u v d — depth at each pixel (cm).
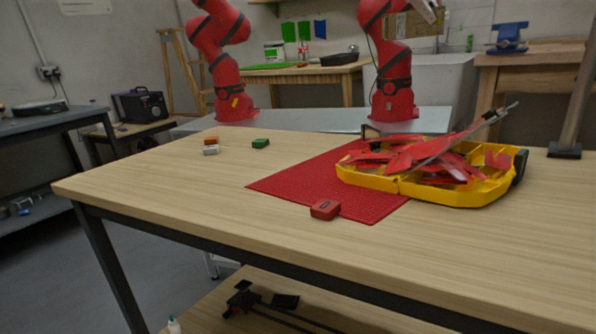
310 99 309.8
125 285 111.0
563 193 62.5
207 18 133.3
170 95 325.6
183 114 325.3
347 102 228.2
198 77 366.3
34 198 249.3
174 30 285.8
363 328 118.5
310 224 61.0
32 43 254.7
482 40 224.8
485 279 44.5
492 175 67.7
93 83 293.5
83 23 278.2
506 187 62.7
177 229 69.9
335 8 263.5
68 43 272.9
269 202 70.4
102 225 100.8
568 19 200.1
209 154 102.2
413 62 240.4
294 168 85.3
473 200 59.4
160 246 223.9
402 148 81.5
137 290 185.9
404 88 121.7
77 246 233.8
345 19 263.4
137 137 287.9
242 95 149.0
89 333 160.9
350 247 53.6
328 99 300.8
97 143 306.4
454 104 199.5
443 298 44.2
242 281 125.7
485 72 180.1
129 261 211.7
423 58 236.2
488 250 49.7
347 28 265.6
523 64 167.0
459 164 65.0
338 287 57.6
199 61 304.7
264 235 59.1
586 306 39.0
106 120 238.7
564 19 200.9
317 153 94.9
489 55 172.2
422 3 58.2
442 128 113.5
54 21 262.6
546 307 39.4
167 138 361.6
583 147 223.7
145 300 178.0
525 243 50.4
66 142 280.6
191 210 70.4
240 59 328.8
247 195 74.5
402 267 48.1
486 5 215.7
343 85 224.3
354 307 127.6
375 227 58.1
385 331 116.4
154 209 72.5
